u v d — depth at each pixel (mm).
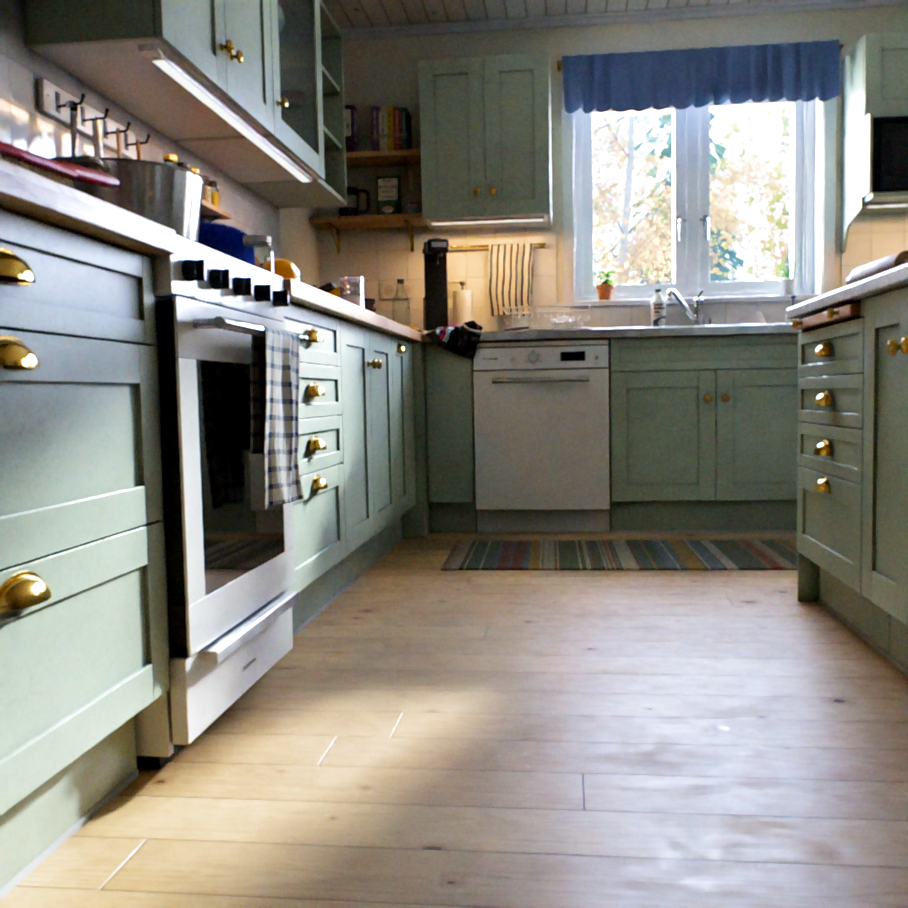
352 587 2997
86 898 1151
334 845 1276
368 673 2064
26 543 1109
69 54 2151
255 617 1798
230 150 3009
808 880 1163
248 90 2614
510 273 4478
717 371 3891
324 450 2511
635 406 3947
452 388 4021
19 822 1197
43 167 1224
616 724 1720
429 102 4190
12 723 1090
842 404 2242
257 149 3003
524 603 2724
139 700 1397
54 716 1180
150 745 1527
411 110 4530
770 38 4320
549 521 4076
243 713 1817
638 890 1147
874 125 4109
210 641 1595
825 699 1837
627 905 1114
